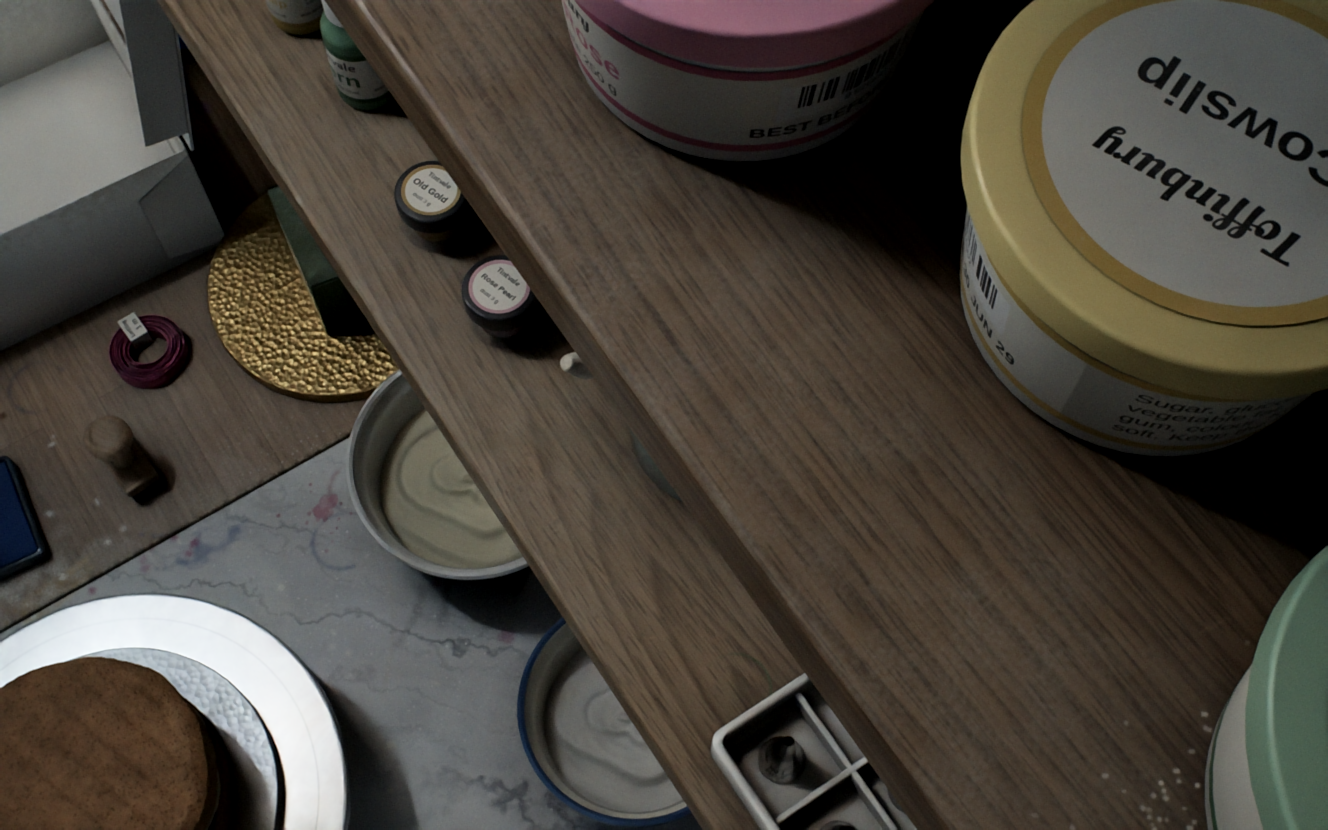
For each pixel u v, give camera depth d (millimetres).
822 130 377
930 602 338
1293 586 281
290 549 1101
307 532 1106
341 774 949
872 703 329
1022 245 305
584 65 384
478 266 686
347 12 416
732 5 329
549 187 382
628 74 362
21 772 864
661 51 344
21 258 1093
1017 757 324
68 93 1262
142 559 1096
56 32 1249
